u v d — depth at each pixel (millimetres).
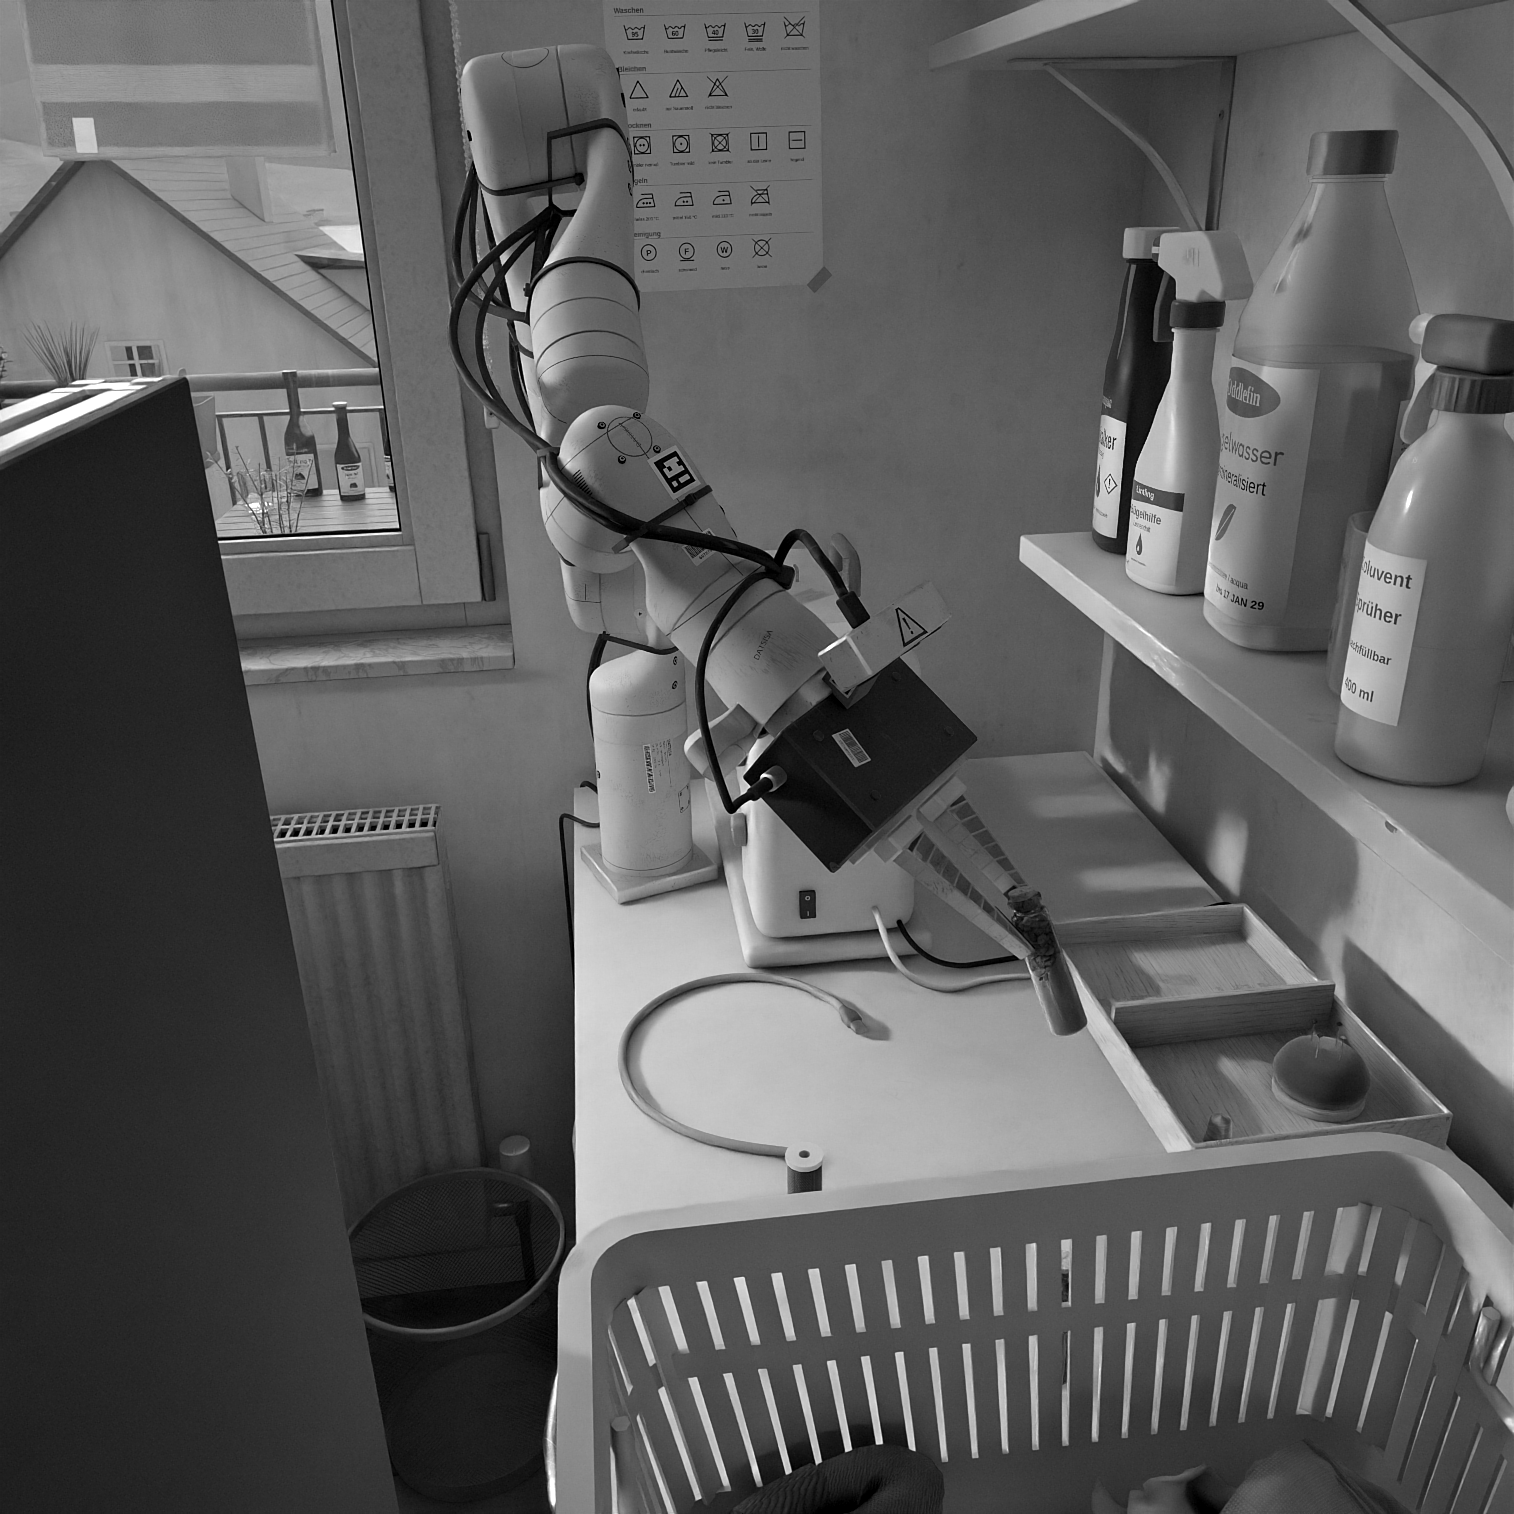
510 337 1055
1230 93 1191
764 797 739
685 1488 639
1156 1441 676
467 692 1511
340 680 1486
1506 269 857
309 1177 523
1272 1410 682
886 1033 1081
